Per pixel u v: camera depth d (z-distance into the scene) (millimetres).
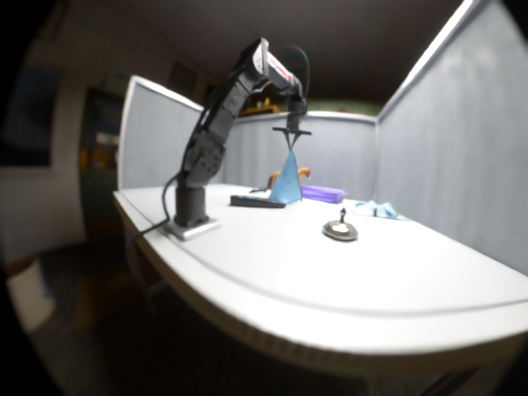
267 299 98
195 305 104
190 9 813
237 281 115
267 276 126
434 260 115
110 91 763
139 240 167
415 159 364
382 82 1945
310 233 253
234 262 142
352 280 117
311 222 324
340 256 169
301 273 134
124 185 424
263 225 278
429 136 270
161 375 220
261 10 1022
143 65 1044
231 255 155
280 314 83
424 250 150
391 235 235
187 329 511
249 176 1118
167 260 116
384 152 670
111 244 885
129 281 619
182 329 497
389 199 594
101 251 709
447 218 194
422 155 319
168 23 890
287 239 221
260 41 234
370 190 804
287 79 375
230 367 376
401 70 1415
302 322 76
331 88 2758
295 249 189
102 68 556
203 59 1871
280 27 1310
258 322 74
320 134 898
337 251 183
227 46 1654
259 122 1051
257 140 1066
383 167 691
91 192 785
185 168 207
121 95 923
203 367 337
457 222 158
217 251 158
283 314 84
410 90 330
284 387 309
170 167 705
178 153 753
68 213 501
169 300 659
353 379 300
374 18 805
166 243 147
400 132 464
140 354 250
